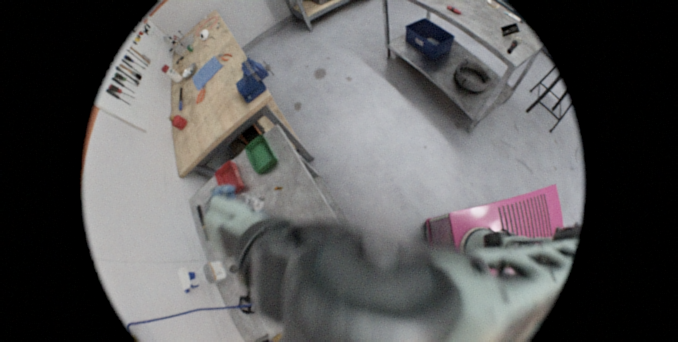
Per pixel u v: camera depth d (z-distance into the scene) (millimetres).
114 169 531
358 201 1572
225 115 944
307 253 86
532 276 81
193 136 982
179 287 585
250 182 842
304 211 747
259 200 764
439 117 1569
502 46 700
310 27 2200
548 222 658
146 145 793
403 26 1933
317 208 738
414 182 1498
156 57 1165
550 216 660
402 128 1629
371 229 1494
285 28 2441
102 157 475
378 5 2143
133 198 588
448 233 867
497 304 59
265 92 907
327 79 1959
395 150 1598
